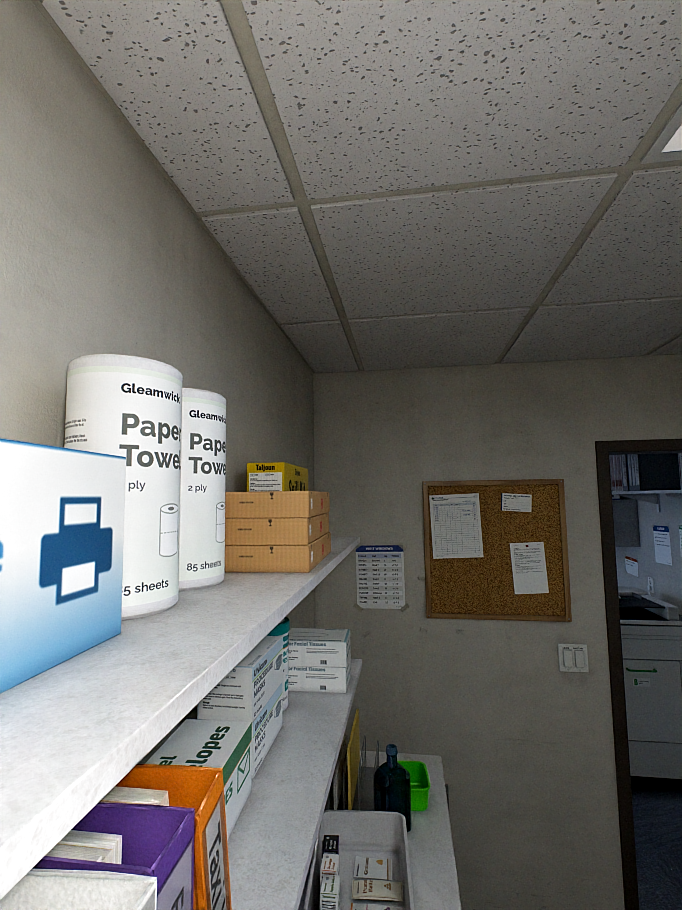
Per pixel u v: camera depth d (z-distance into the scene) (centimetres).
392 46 59.5
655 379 195.5
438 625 199.5
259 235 101.9
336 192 87.9
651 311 147.6
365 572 205.9
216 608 51.4
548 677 191.3
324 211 93.8
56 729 24.7
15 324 50.7
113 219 68.6
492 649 195.4
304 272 118.9
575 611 192.0
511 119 71.3
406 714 198.1
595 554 192.8
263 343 141.0
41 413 54.1
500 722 192.4
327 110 69.2
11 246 50.5
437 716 196.3
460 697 195.6
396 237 103.5
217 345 106.0
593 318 152.9
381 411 211.4
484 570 197.9
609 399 197.4
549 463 198.7
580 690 189.1
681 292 133.9
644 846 239.4
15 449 30.9
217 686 82.4
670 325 160.2
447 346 179.4
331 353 186.4
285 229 99.7
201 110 68.9
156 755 68.0
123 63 61.3
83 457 37.6
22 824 17.4
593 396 198.5
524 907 185.1
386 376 212.5
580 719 188.2
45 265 55.3
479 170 82.4
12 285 50.5
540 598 193.6
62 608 34.9
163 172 82.9
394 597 203.1
